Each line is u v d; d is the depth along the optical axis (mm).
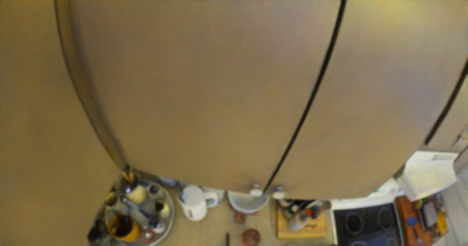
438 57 137
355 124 281
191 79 281
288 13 193
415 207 626
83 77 335
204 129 351
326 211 863
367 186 421
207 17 214
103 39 250
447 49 113
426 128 240
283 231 766
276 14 197
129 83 306
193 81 283
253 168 413
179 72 275
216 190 856
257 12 200
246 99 289
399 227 614
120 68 286
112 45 257
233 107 304
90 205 353
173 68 272
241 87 276
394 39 167
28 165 164
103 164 427
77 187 311
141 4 208
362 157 336
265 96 279
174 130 369
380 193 740
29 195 149
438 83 165
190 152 411
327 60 227
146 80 295
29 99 171
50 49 203
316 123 296
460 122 173
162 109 335
